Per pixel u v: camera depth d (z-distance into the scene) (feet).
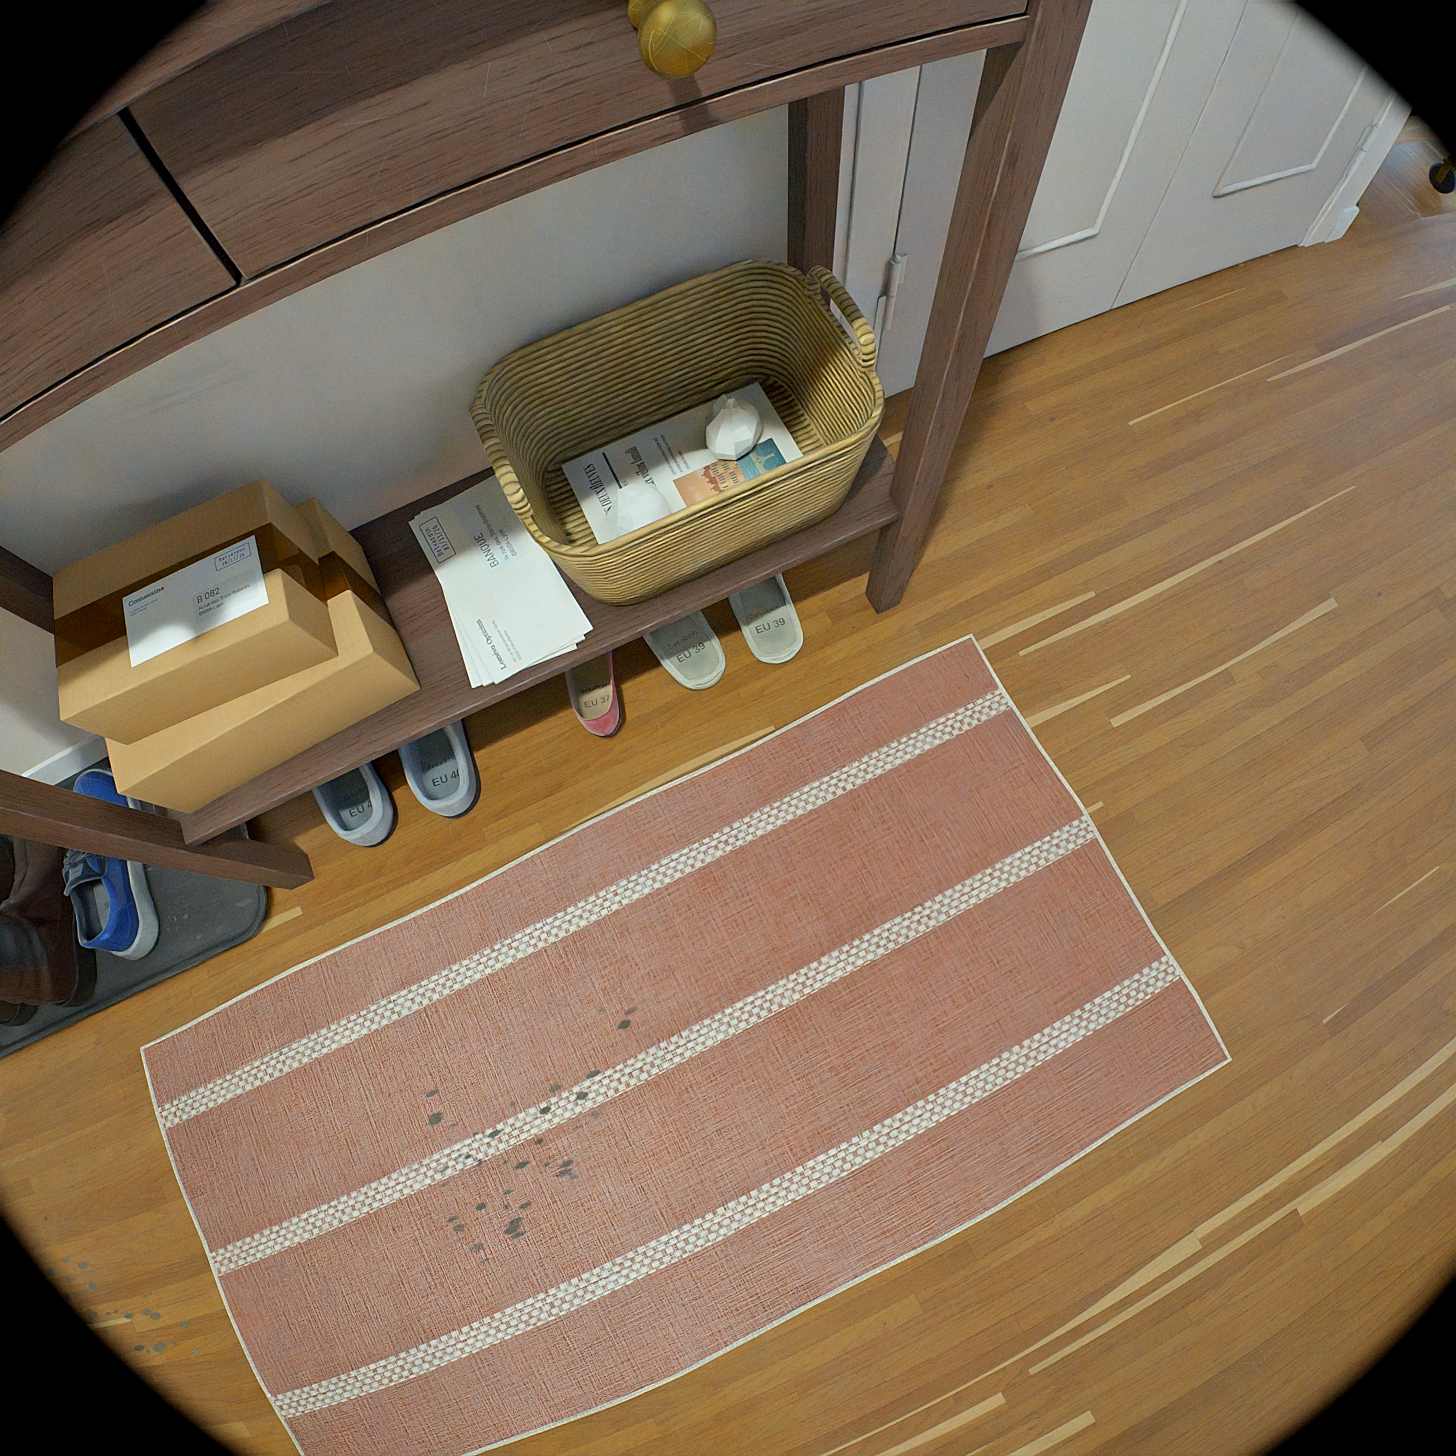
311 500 2.377
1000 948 2.953
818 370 2.531
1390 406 3.668
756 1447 2.465
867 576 3.458
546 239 2.178
